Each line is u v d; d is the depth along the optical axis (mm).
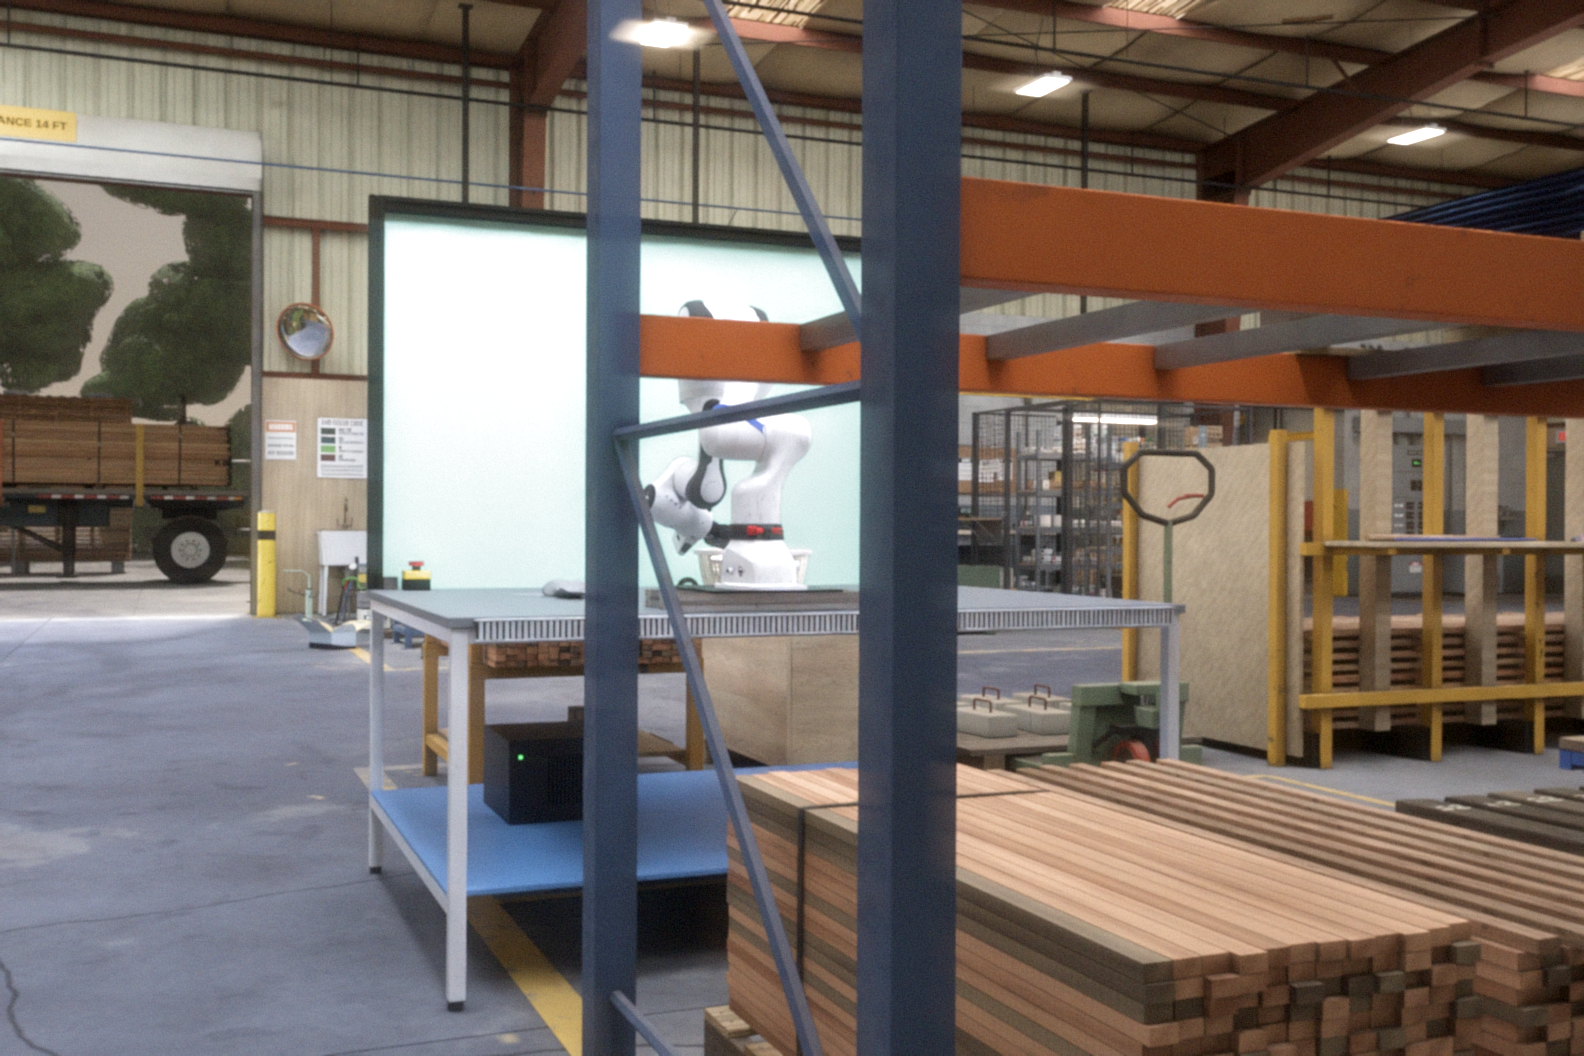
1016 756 5778
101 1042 2785
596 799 2406
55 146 14454
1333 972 1601
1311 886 1834
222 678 9205
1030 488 16543
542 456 4324
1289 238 1622
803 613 3194
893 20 1432
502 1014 2947
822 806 2316
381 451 4114
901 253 1427
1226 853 2014
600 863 2409
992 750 5705
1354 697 6003
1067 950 1631
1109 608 3487
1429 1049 1637
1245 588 6280
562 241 4343
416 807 3868
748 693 5567
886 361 1442
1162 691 3621
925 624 1439
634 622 2428
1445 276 1707
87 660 10346
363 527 15909
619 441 2391
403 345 4174
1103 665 10397
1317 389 2980
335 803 5141
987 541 16168
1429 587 6226
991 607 3418
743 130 16494
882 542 1449
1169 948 1559
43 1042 2785
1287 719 6044
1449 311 1710
